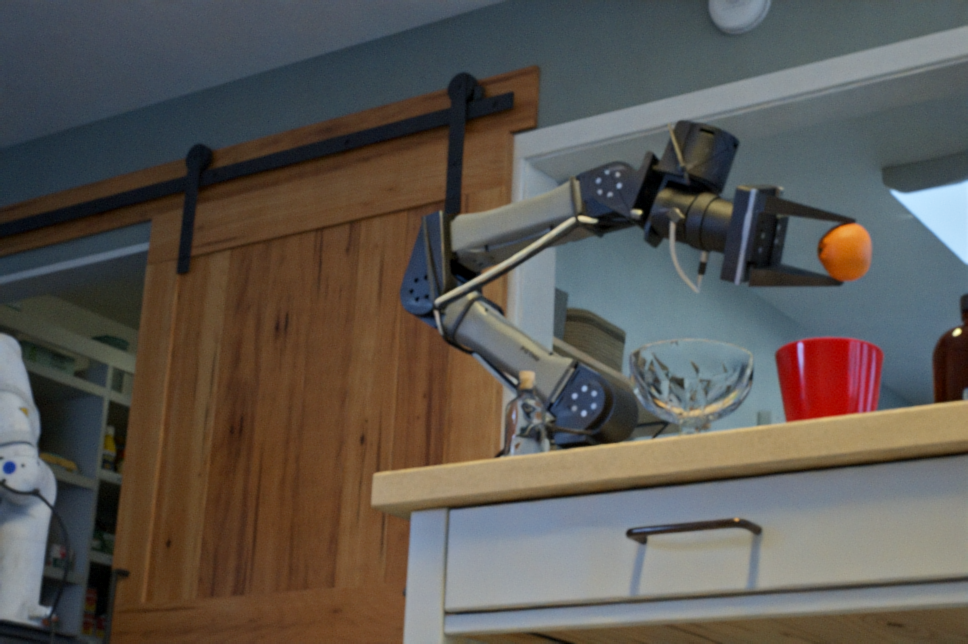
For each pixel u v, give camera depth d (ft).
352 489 12.152
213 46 13.759
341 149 13.168
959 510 4.488
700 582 4.846
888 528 4.582
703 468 4.879
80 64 14.162
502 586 5.214
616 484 5.062
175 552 12.936
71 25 13.534
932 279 17.924
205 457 13.048
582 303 15.383
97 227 14.659
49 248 15.021
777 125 11.554
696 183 6.111
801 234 16.925
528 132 12.311
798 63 11.257
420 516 5.472
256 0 13.027
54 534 18.161
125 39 13.714
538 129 12.325
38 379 17.948
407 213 12.624
